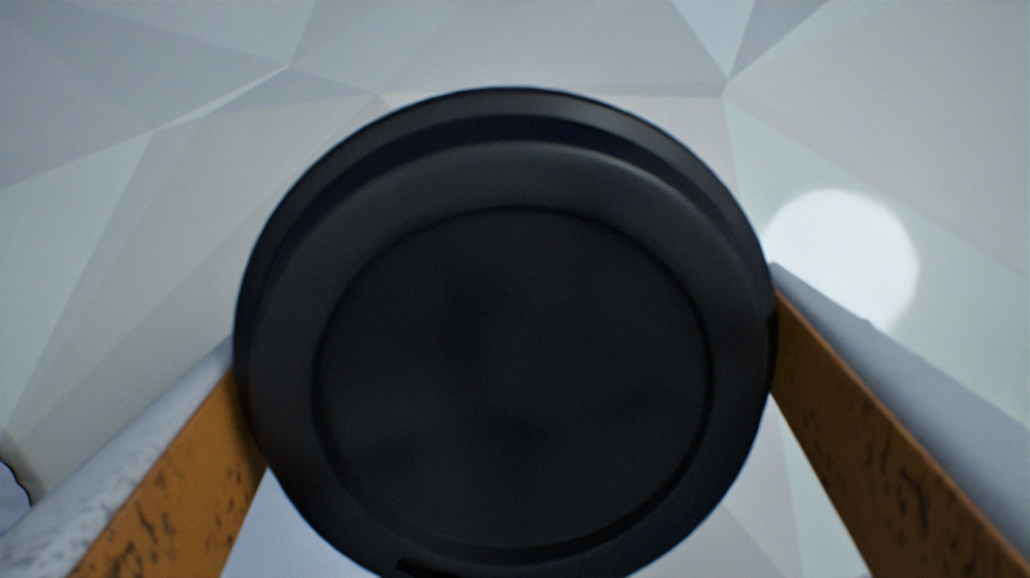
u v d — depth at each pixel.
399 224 0.074
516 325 0.082
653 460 0.090
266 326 0.077
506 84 0.395
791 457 0.358
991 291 0.364
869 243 0.371
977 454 0.057
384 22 0.404
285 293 0.075
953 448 0.058
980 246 0.367
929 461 0.058
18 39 0.417
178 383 0.088
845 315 0.083
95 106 0.407
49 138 0.406
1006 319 0.361
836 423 0.077
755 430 0.086
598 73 0.393
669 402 0.087
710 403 0.085
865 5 0.390
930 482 0.058
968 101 0.379
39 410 0.383
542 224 0.077
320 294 0.076
